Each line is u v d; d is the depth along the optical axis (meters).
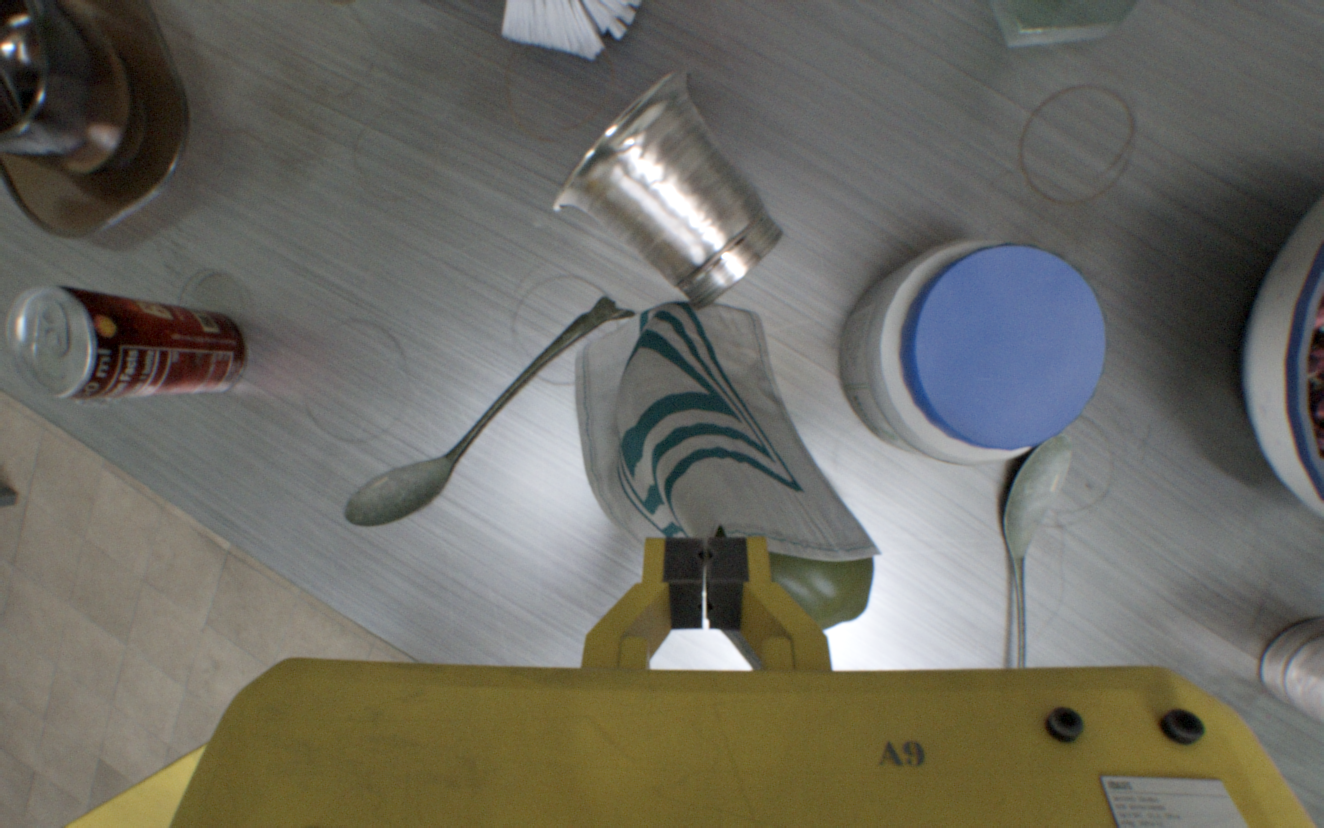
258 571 1.401
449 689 0.129
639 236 0.291
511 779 0.114
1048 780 0.100
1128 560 0.343
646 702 0.122
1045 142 0.299
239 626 1.444
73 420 0.419
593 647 0.142
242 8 0.338
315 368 0.385
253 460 0.406
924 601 0.367
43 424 1.400
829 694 0.118
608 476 0.369
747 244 0.284
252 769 0.119
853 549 0.292
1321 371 0.288
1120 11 0.282
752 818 0.104
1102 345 0.233
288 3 0.334
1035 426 0.245
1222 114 0.286
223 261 0.376
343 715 0.127
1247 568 0.333
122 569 1.461
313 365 0.385
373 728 0.125
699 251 0.285
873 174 0.316
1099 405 0.326
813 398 0.349
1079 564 0.348
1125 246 0.305
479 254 0.356
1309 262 0.228
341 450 0.395
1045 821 0.096
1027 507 0.343
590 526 0.384
